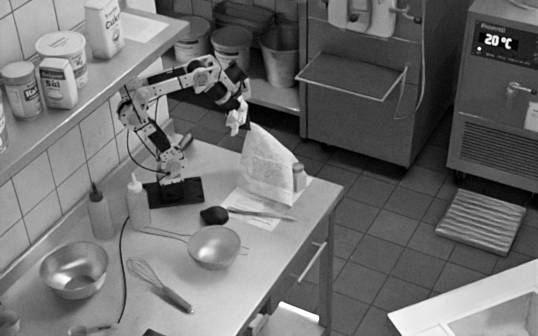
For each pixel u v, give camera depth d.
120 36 2.323
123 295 2.388
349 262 3.706
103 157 2.687
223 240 2.526
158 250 2.532
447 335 2.218
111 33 2.270
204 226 2.612
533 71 3.500
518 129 3.700
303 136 4.387
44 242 2.507
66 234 2.599
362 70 3.736
